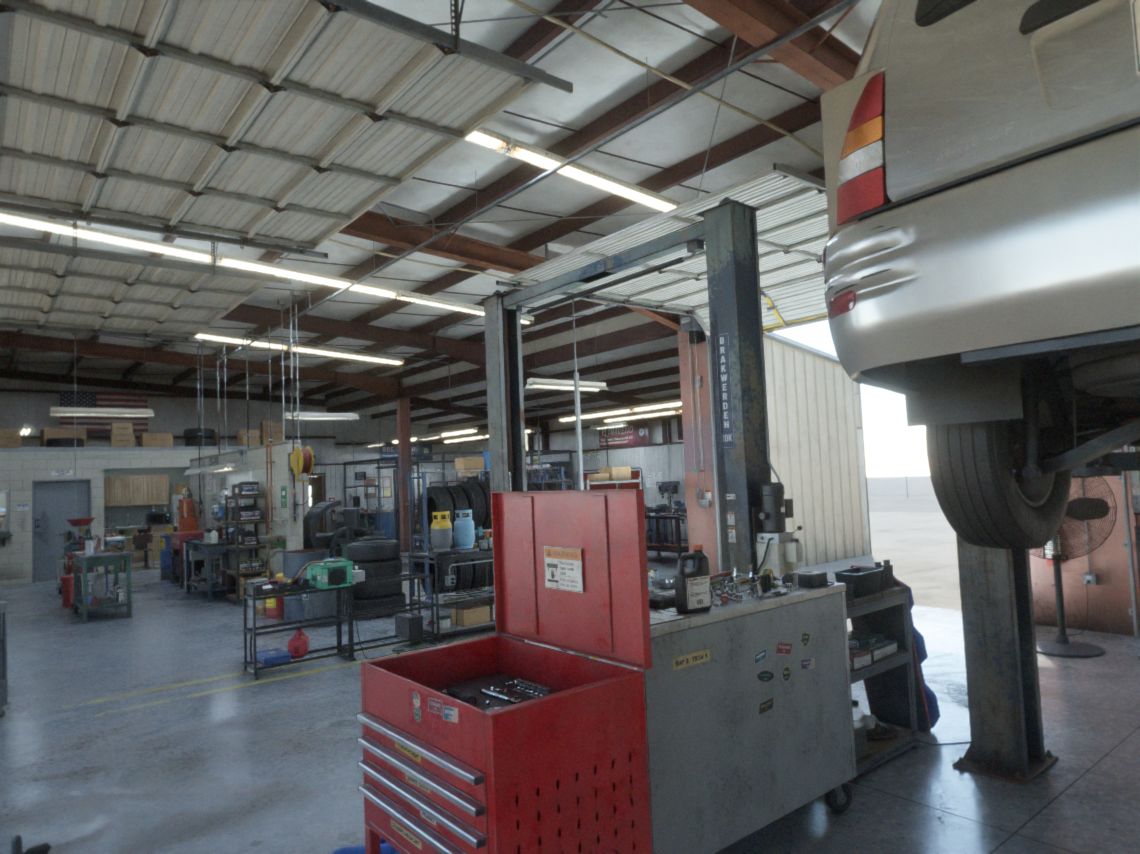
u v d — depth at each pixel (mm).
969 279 1566
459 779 1896
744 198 6342
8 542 14941
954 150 1676
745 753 3115
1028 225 1469
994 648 4036
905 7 1880
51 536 15473
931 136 1727
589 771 1968
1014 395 2112
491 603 8414
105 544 16118
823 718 3486
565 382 9613
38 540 15330
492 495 2748
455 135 4883
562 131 6666
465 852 1876
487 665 2651
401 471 18576
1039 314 1475
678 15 5050
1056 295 1441
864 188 1868
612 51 5105
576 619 2404
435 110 4630
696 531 11022
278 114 4595
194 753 4830
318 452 22432
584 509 2375
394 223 8282
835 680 3571
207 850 3515
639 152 7008
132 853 3517
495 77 4252
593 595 2339
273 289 11548
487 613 8326
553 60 5585
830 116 1984
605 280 8779
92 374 18896
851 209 1903
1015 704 3954
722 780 3013
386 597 9569
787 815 3618
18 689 6657
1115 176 1358
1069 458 2267
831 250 1912
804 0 4874
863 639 4371
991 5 1655
